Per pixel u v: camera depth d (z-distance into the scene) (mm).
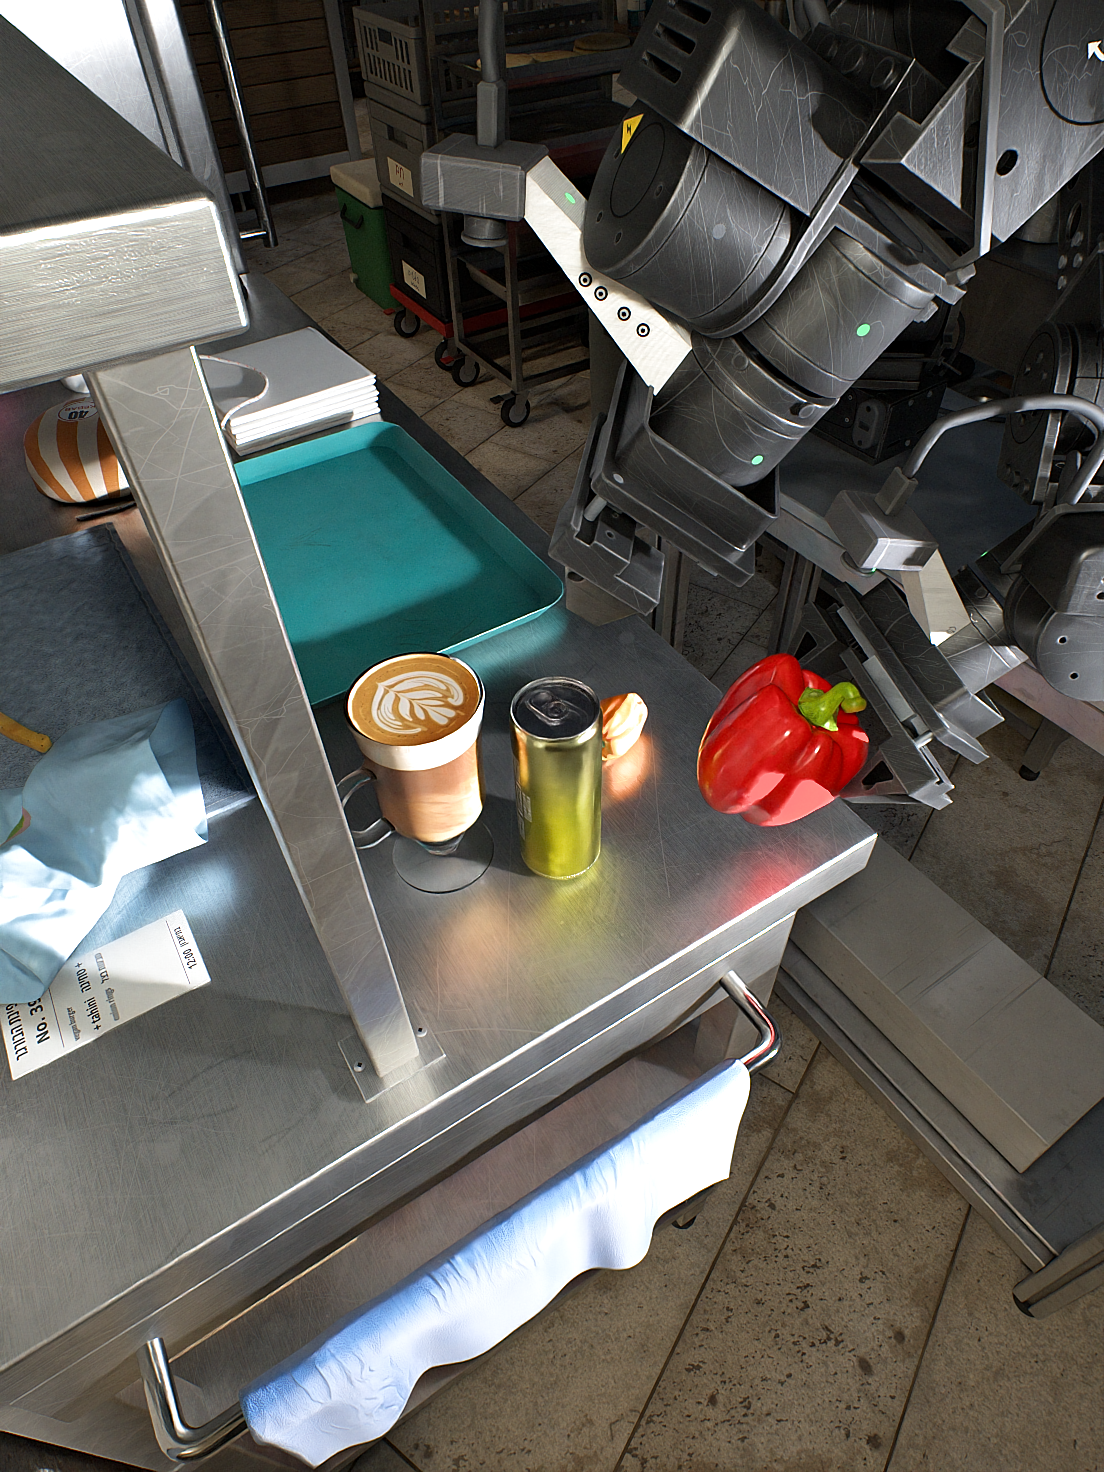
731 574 336
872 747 1857
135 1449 630
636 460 321
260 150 4112
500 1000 525
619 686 703
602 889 576
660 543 1127
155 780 570
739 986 601
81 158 207
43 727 681
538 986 531
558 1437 1102
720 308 282
